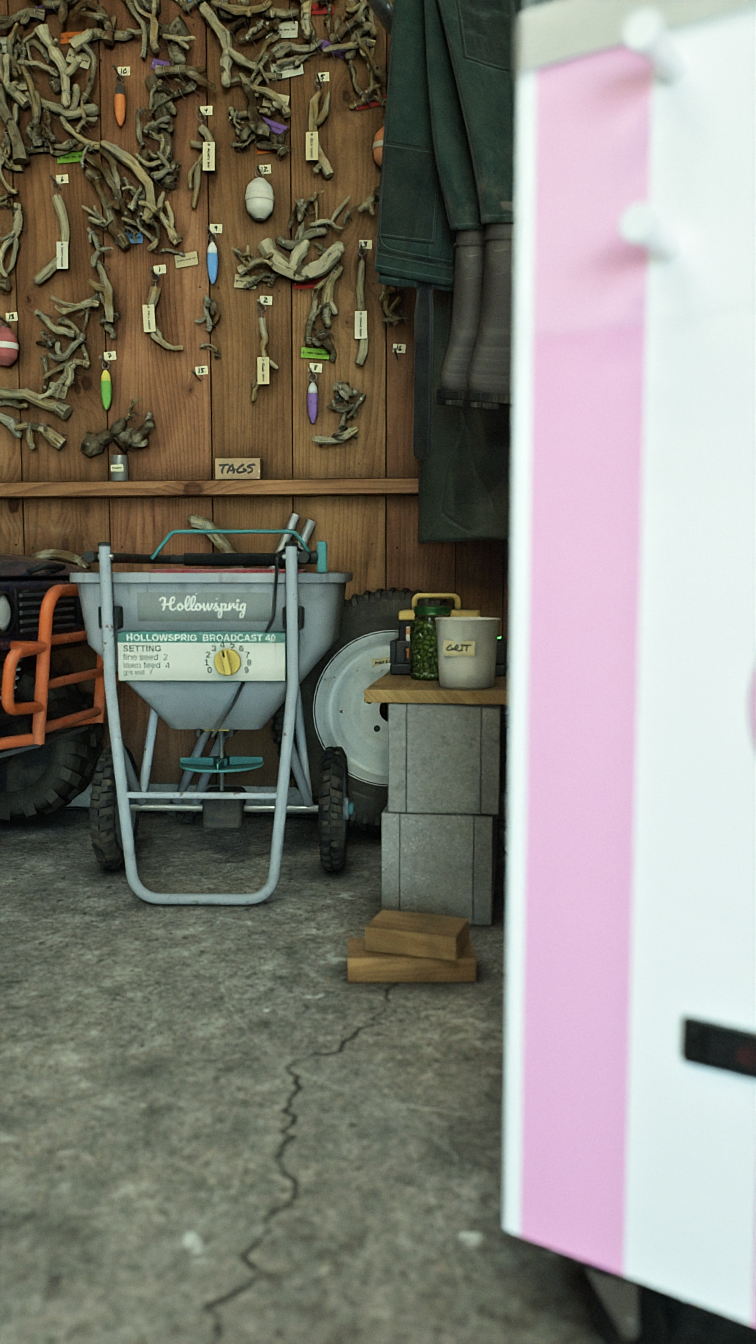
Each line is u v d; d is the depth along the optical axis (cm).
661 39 67.6
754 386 71.4
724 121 71.2
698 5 71.2
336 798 208.9
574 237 77.6
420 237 216.1
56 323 267.8
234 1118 121.1
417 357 221.5
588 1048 82.0
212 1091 127.4
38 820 264.7
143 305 260.3
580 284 77.6
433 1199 105.6
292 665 194.1
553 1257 96.7
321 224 253.7
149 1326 87.8
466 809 185.9
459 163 204.0
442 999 154.7
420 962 160.6
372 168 254.4
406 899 188.0
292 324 260.3
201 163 256.3
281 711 246.8
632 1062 80.1
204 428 265.4
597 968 81.0
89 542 272.0
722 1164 76.8
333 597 200.0
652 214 67.9
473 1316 89.0
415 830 186.7
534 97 78.5
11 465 272.8
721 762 74.6
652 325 74.9
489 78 197.4
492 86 197.4
